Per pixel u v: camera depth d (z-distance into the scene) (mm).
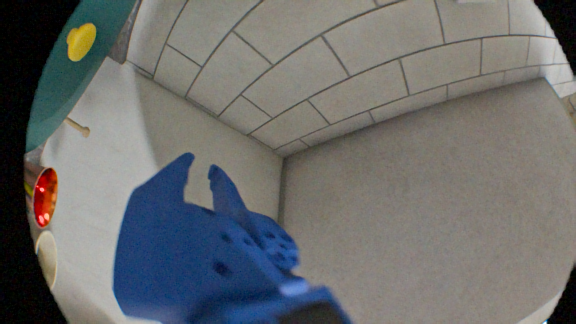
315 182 322
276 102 248
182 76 177
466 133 170
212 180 100
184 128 220
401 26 119
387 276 180
